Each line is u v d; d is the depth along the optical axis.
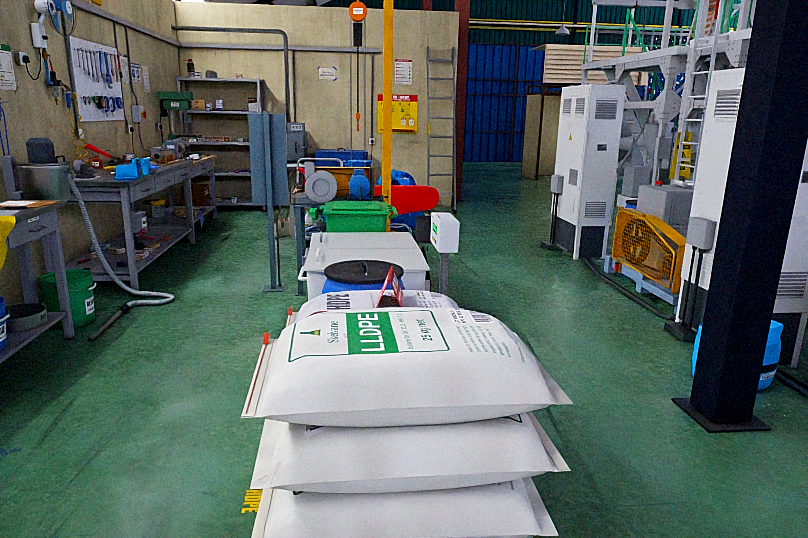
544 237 6.914
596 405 2.931
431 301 2.037
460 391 1.179
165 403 2.871
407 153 8.763
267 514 1.323
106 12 5.498
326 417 1.158
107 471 2.327
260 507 1.346
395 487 1.225
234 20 8.033
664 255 4.726
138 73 6.481
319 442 1.198
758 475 2.381
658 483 2.317
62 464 2.367
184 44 8.003
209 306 4.288
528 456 1.239
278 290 4.678
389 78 5.783
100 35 5.478
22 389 2.985
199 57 8.113
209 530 2.013
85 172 4.359
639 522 2.092
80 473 2.312
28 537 1.964
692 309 3.804
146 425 2.669
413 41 8.344
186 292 4.603
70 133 4.856
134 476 2.299
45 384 3.043
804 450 2.567
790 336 3.362
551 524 1.310
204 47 8.077
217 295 4.543
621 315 4.261
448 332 1.317
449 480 1.232
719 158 3.582
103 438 2.558
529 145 13.238
